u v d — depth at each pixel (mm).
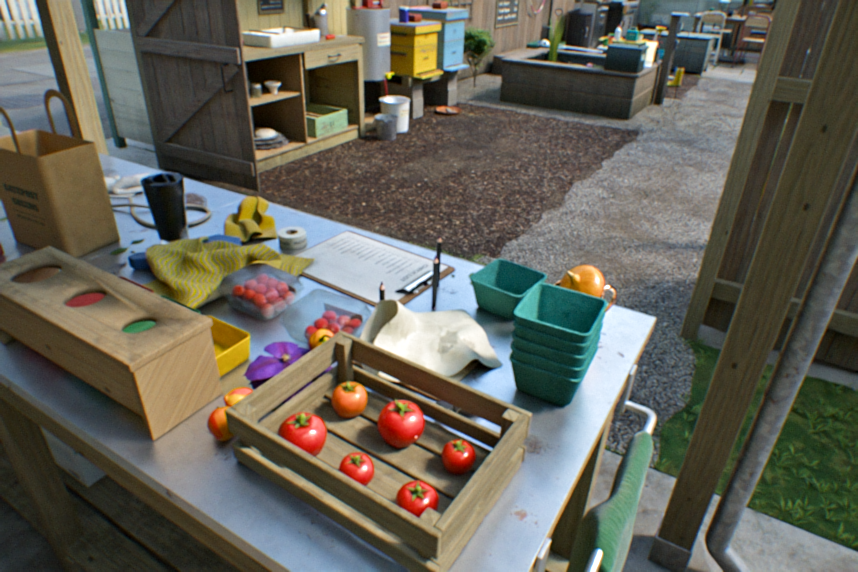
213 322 982
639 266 3209
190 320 809
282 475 703
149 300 852
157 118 4145
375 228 3560
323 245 1325
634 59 5914
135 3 3766
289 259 1257
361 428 812
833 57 951
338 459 761
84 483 1523
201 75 3743
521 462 764
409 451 777
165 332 782
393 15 6257
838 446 2032
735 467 1399
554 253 3324
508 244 3413
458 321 1049
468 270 1247
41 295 856
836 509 1792
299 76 4480
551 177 4494
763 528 1724
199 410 845
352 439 793
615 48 5966
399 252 1304
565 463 774
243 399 735
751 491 1397
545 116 6256
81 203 1224
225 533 681
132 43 4236
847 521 1754
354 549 653
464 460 724
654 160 4959
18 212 1250
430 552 587
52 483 1286
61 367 922
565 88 6404
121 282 896
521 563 643
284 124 4775
